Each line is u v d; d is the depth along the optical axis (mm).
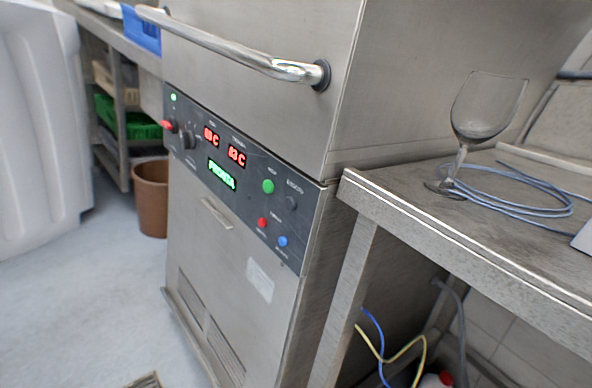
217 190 775
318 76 450
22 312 1232
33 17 1263
